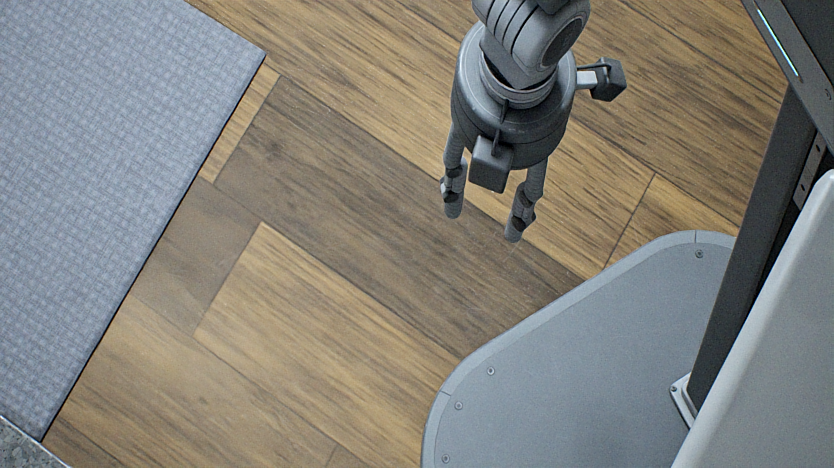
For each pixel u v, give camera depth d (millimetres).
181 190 2351
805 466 387
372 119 2390
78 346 2284
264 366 2282
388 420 2259
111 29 2426
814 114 941
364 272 2322
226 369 2281
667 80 2408
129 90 2400
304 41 2427
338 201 2353
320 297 2311
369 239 2336
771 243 1590
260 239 2337
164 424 2258
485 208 2350
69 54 2417
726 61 2416
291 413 2263
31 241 2333
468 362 2008
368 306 2307
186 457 2245
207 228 2342
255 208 2351
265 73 2412
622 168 2367
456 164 1674
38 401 2261
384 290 2314
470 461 1971
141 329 2298
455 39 2428
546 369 2005
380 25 2435
